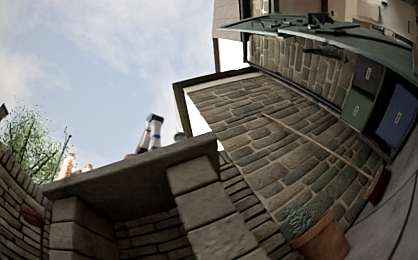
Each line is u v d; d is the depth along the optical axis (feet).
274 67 7.222
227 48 11.992
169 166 2.036
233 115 5.300
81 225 1.374
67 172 1.883
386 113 2.008
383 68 1.813
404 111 1.488
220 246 1.162
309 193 2.695
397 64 0.829
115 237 2.056
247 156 3.787
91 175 1.646
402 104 1.516
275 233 2.264
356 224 1.566
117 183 1.826
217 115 5.317
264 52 7.475
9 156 1.271
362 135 2.809
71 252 0.855
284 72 6.702
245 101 5.940
